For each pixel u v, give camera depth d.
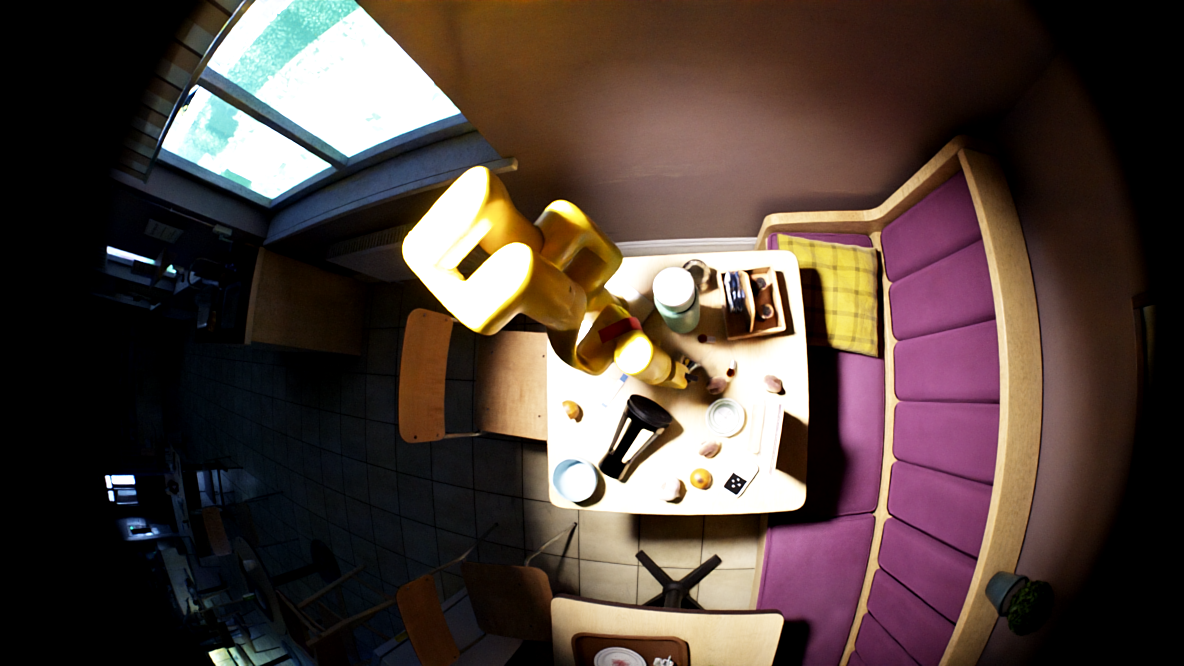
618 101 0.750
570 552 1.665
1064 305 0.391
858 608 0.964
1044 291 0.459
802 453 0.855
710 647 0.814
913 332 0.936
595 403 0.987
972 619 0.402
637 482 0.935
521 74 0.648
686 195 1.204
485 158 0.988
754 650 0.783
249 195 1.109
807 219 1.137
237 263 1.376
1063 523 0.295
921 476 0.816
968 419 0.646
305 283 1.660
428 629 1.014
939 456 0.752
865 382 1.091
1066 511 0.298
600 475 0.958
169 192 0.663
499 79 0.656
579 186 1.159
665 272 0.660
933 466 0.777
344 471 2.050
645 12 0.492
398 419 1.017
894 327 1.035
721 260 0.966
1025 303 0.488
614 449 0.960
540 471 1.754
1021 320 0.488
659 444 0.937
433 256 0.461
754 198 1.187
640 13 0.494
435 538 1.833
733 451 0.895
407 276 1.834
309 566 1.857
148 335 2.814
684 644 0.813
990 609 0.389
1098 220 0.247
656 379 0.723
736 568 1.489
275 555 2.220
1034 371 0.464
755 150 0.908
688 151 0.945
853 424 1.079
